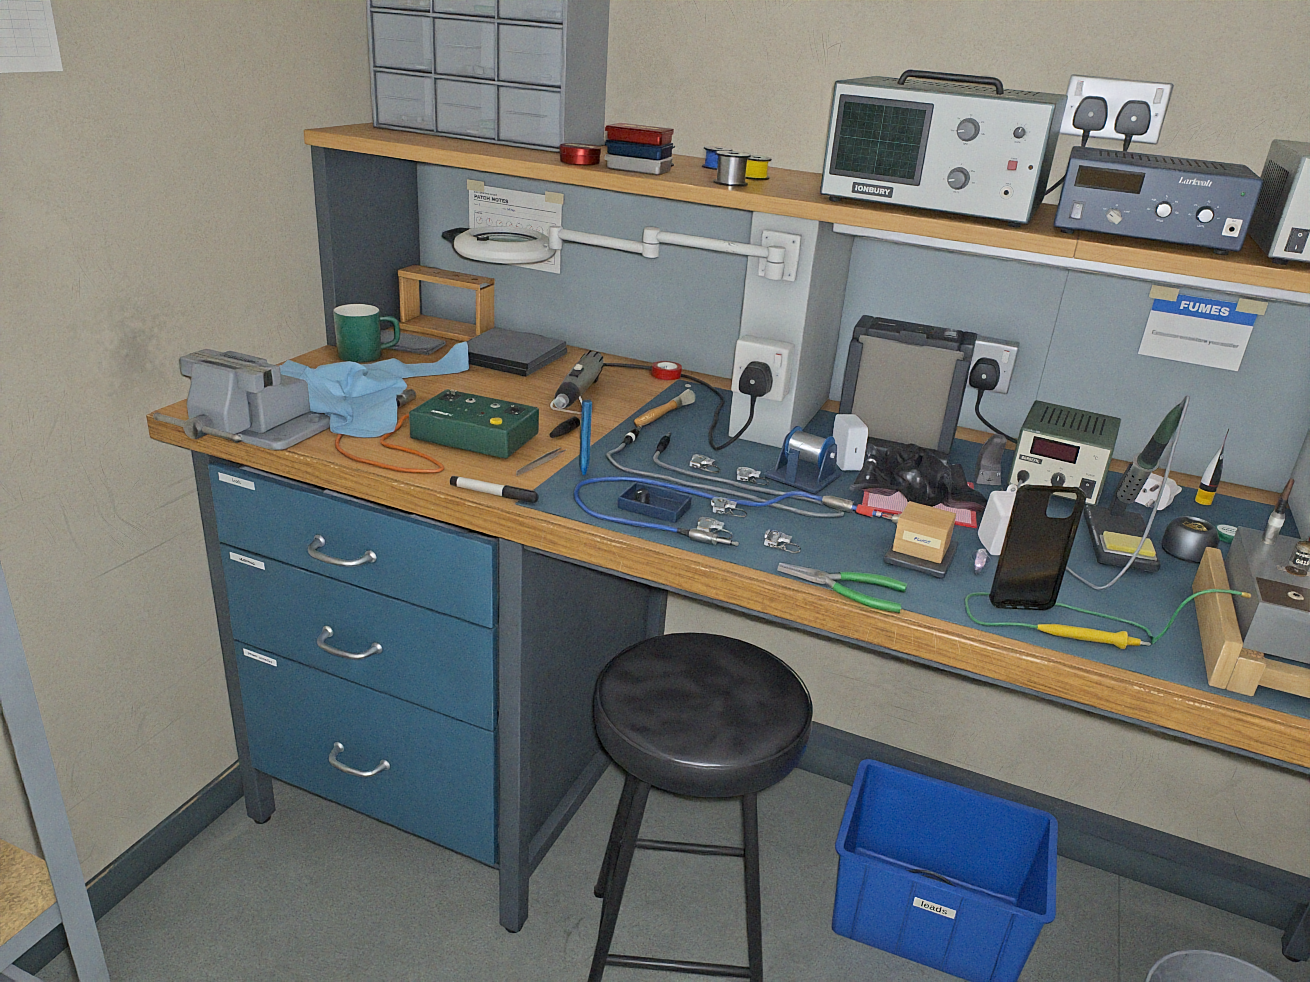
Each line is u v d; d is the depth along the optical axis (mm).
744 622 2178
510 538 1375
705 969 1579
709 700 1475
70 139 1394
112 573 1636
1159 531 1454
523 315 2053
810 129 1720
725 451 1602
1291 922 1879
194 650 1852
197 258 1646
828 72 1673
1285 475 1606
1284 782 1841
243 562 1680
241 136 1671
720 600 1344
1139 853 2001
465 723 1621
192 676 1863
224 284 1712
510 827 1691
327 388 1640
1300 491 1525
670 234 1521
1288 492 1175
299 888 1866
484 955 1766
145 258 1553
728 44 1719
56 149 1378
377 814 1808
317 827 2003
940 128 1358
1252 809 1886
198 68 1561
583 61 1696
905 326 1611
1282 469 1604
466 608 1516
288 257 1838
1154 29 1473
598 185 1566
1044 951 1861
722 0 1694
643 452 1575
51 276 1416
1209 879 1962
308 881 1882
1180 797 1934
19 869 1184
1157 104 1474
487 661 1543
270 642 1736
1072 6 1501
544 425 1650
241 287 1750
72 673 1610
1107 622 1216
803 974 1778
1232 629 1104
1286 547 1197
